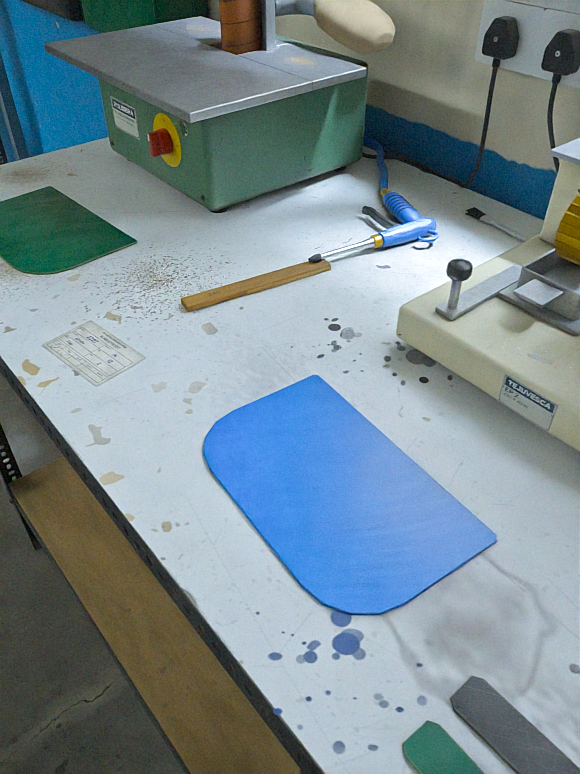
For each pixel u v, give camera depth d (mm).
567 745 386
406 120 1054
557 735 391
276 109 862
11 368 656
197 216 907
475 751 384
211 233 870
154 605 1171
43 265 803
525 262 712
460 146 994
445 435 582
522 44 821
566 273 677
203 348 680
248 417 596
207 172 850
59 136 2289
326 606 455
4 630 1350
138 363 661
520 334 612
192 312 730
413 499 523
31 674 1280
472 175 934
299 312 729
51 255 821
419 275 787
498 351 593
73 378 644
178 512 518
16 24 2164
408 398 619
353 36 870
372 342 686
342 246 842
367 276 786
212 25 1040
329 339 691
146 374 648
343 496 526
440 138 1017
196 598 461
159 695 1051
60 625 1358
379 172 1019
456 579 471
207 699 1045
